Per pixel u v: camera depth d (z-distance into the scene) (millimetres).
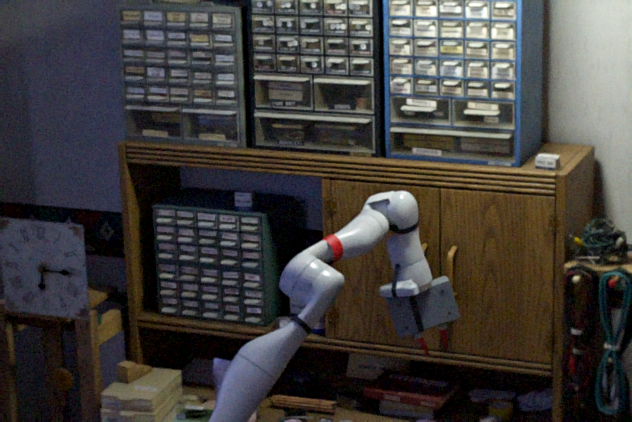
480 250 3320
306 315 2901
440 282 3215
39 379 4267
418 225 3180
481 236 3310
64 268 3532
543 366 3338
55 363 3948
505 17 3209
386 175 3355
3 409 3768
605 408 3232
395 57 3345
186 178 3902
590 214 3453
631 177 3452
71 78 3952
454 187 3303
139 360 3752
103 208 4026
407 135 3374
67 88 3965
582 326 3477
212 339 3965
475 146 3327
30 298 3594
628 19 3355
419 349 3447
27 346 4251
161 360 3860
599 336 3589
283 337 2894
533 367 3348
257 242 3623
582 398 3271
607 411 3231
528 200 3245
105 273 4081
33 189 4095
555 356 3320
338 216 3430
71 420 4264
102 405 3509
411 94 3308
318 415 3564
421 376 3605
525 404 3549
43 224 3520
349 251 3038
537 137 3377
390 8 3288
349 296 3476
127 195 3629
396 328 3228
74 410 4250
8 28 3983
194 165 3536
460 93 3263
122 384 3551
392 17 3274
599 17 3379
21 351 4264
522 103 3232
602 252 3233
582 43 3410
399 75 3305
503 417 3495
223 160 3506
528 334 3331
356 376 3780
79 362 3638
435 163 3315
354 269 3451
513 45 3238
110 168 3982
